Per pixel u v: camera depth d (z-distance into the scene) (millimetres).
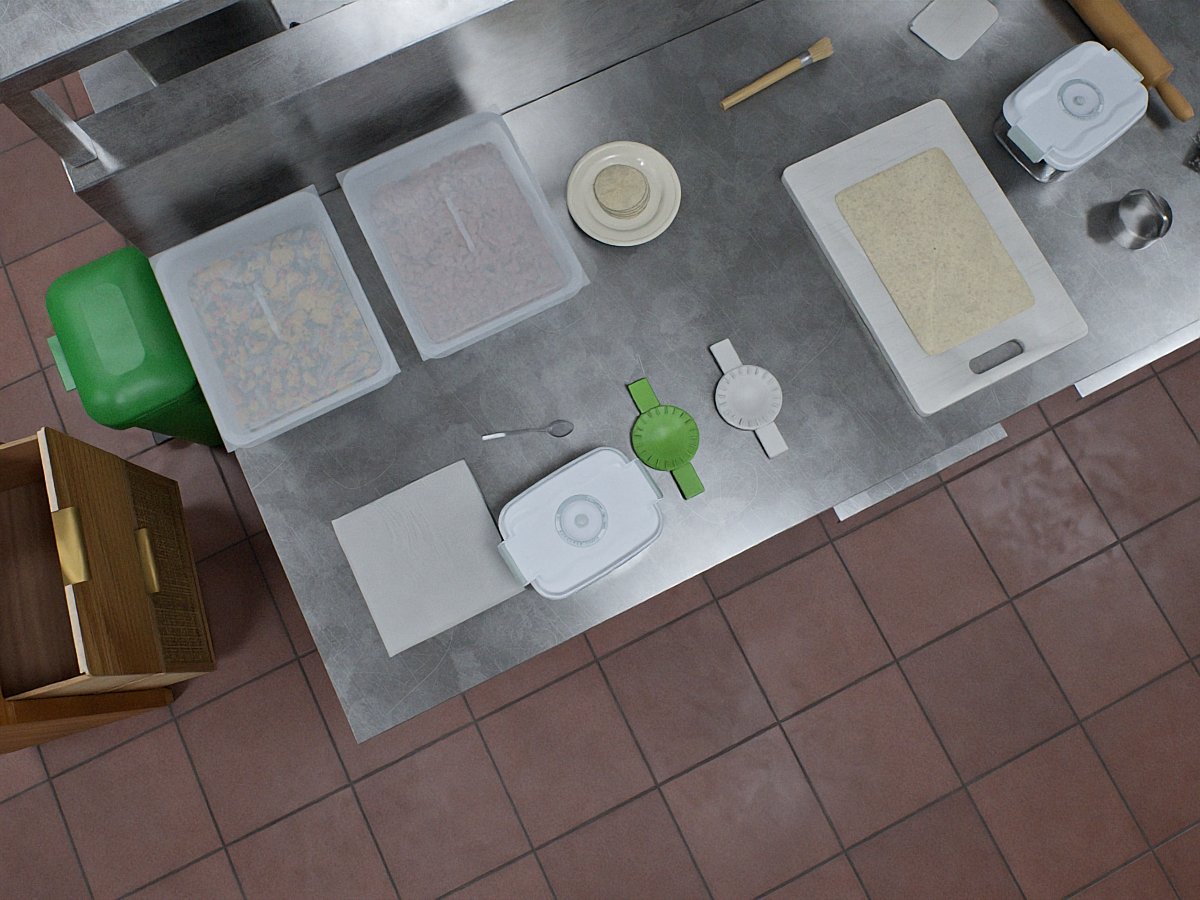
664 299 1510
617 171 1541
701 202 1546
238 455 1458
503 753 2127
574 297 1511
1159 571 2209
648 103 1584
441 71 1403
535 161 1562
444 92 1453
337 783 2114
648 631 2184
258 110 1297
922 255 1500
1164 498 2246
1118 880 2064
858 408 1471
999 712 2142
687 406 1473
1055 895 2058
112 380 1798
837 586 2204
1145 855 2075
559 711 2146
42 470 1812
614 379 1482
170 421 1963
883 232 1508
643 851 2082
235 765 2123
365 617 1405
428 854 2082
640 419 1449
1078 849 2079
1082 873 2068
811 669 2164
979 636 2179
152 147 1285
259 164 1404
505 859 2079
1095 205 1543
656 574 1418
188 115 1295
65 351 1835
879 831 2089
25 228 2403
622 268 1522
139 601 1794
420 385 1481
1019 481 2256
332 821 2097
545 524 1339
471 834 2090
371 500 1443
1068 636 2178
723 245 1529
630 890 2065
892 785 2110
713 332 1498
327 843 2087
